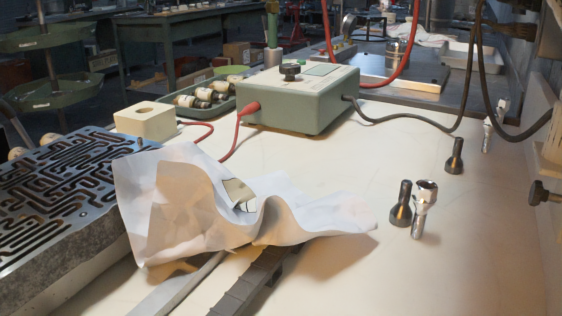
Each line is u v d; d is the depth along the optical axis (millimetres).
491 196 409
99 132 419
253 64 4094
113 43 4713
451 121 626
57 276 244
